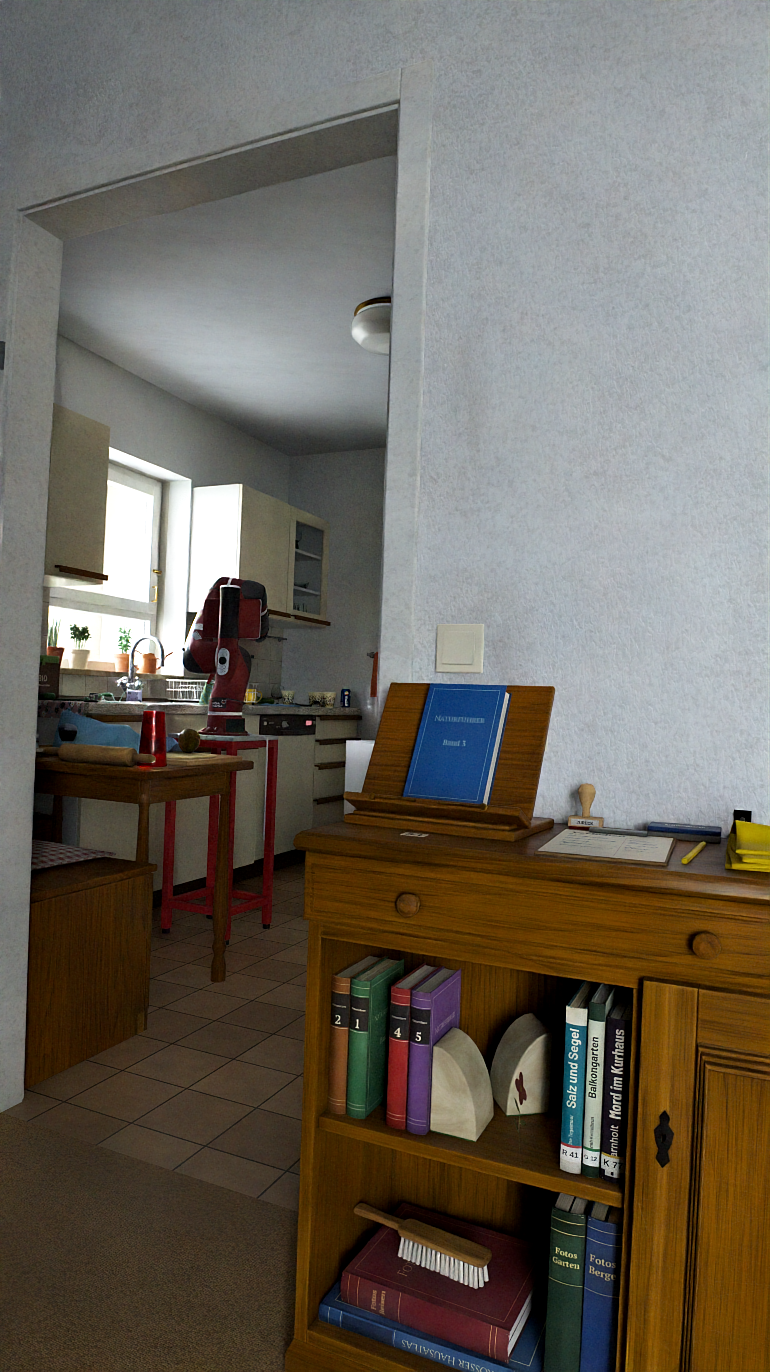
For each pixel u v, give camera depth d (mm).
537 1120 1172
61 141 1847
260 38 1635
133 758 2484
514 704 1257
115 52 1793
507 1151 1086
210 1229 1505
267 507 4906
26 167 1889
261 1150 1785
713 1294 910
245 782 4316
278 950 3235
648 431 1304
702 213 1281
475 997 1359
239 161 1674
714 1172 915
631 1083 984
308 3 1592
